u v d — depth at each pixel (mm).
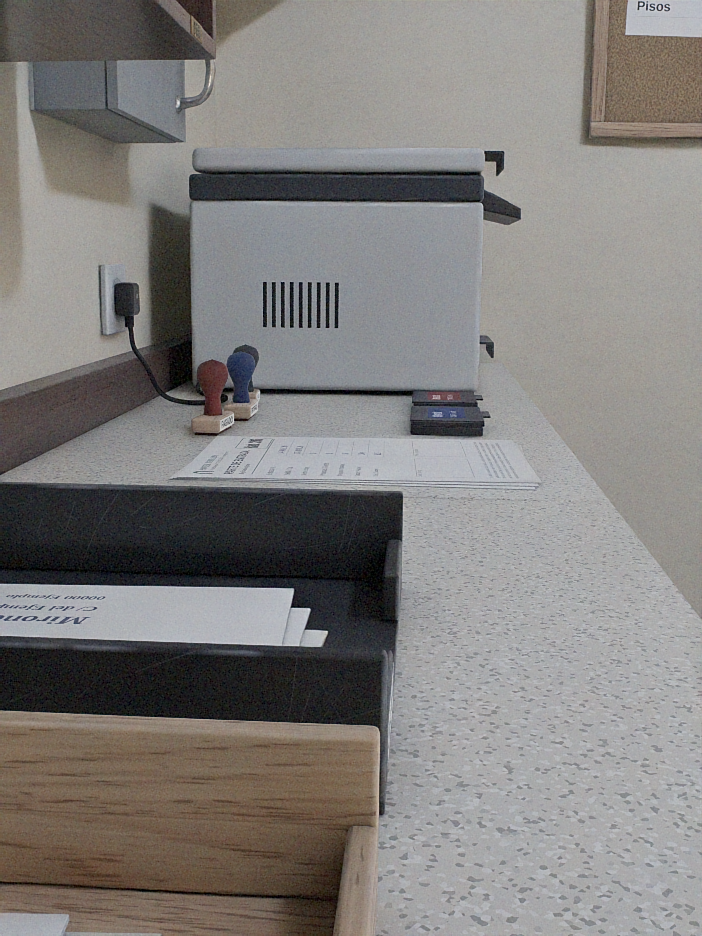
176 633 479
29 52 848
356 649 340
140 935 269
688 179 1903
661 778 372
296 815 284
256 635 478
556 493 837
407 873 313
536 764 382
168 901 287
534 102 1897
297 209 1403
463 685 454
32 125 1041
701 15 1837
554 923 289
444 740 401
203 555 586
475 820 343
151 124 1151
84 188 1206
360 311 1422
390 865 317
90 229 1231
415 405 1258
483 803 354
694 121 1871
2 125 967
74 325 1183
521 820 343
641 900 300
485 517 756
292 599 534
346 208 1398
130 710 344
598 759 386
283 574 585
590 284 1949
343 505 575
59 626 487
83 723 284
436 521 743
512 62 1887
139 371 1332
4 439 904
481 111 1906
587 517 759
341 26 1895
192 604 520
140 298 1456
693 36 1844
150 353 1384
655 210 1917
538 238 1941
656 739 403
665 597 577
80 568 592
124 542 588
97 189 1253
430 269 1405
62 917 270
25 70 1018
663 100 1868
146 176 1471
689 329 1952
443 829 338
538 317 1967
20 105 1008
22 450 945
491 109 1904
